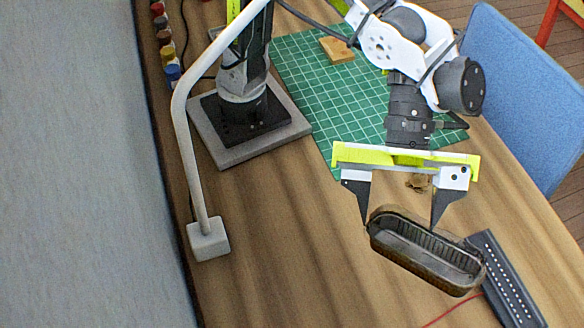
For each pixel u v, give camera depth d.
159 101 0.983
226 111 0.869
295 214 0.799
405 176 0.846
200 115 0.923
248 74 0.785
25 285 0.157
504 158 0.868
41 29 0.269
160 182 0.808
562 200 1.715
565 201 1.711
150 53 1.090
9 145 0.179
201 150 0.894
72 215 0.245
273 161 0.873
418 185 0.815
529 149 0.995
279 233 0.776
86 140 0.329
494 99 1.055
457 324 0.667
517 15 2.534
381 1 0.514
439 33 0.522
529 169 1.008
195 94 0.993
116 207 0.373
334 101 0.967
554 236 0.755
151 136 0.877
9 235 0.156
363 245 0.759
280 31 1.131
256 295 0.707
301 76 1.018
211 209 0.808
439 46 0.511
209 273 0.731
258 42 0.749
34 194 0.195
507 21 0.966
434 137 0.901
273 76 1.024
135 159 0.569
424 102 0.539
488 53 1.027
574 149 0.872
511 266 0.711
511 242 0.752
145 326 0.342
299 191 0.830
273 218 0.795
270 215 0.799
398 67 0.514
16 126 0.192
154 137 0.939
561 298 0.681
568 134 0.869
